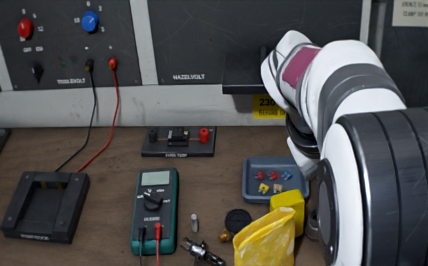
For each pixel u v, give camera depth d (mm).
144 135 1099
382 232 157
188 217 912
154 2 934
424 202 157
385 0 1037
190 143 1047
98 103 1094
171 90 1055
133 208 939
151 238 830
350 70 235
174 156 1035
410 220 157
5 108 1130
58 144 1102
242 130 1083
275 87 446
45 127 1155
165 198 897
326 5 900
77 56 1022
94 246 875
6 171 1047
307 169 547
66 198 925
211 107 1071
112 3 942
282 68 407
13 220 890
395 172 161
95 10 954
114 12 954
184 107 1078
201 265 829
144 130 1112
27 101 1111
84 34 989
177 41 980
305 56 350
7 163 1067
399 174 160
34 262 852
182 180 985
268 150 1028
